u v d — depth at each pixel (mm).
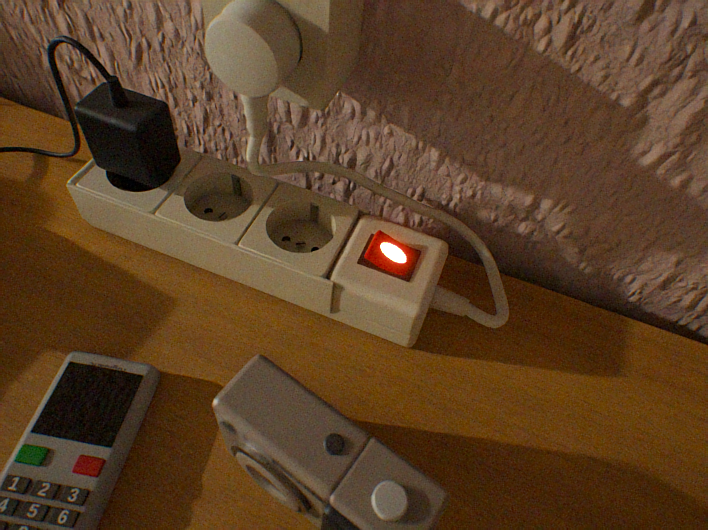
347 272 277
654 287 327
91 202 304
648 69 236
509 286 330
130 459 250
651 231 297
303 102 265
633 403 288
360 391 280
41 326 289
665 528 250
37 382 269
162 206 295
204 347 288
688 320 336
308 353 291
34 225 330
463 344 302
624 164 273
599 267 331
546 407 282
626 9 222
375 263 279
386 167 337
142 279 312
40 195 345
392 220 371
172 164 303
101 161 297
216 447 256
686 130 249
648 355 307
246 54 227
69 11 341
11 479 228
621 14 224
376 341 299
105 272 313
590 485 259
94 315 295
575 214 308
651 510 255
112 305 300
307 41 238
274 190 312
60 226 331
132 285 309
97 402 252
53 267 312
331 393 278
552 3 230
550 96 261
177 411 266
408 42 268
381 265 278
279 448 198
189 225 288
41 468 233
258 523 238
